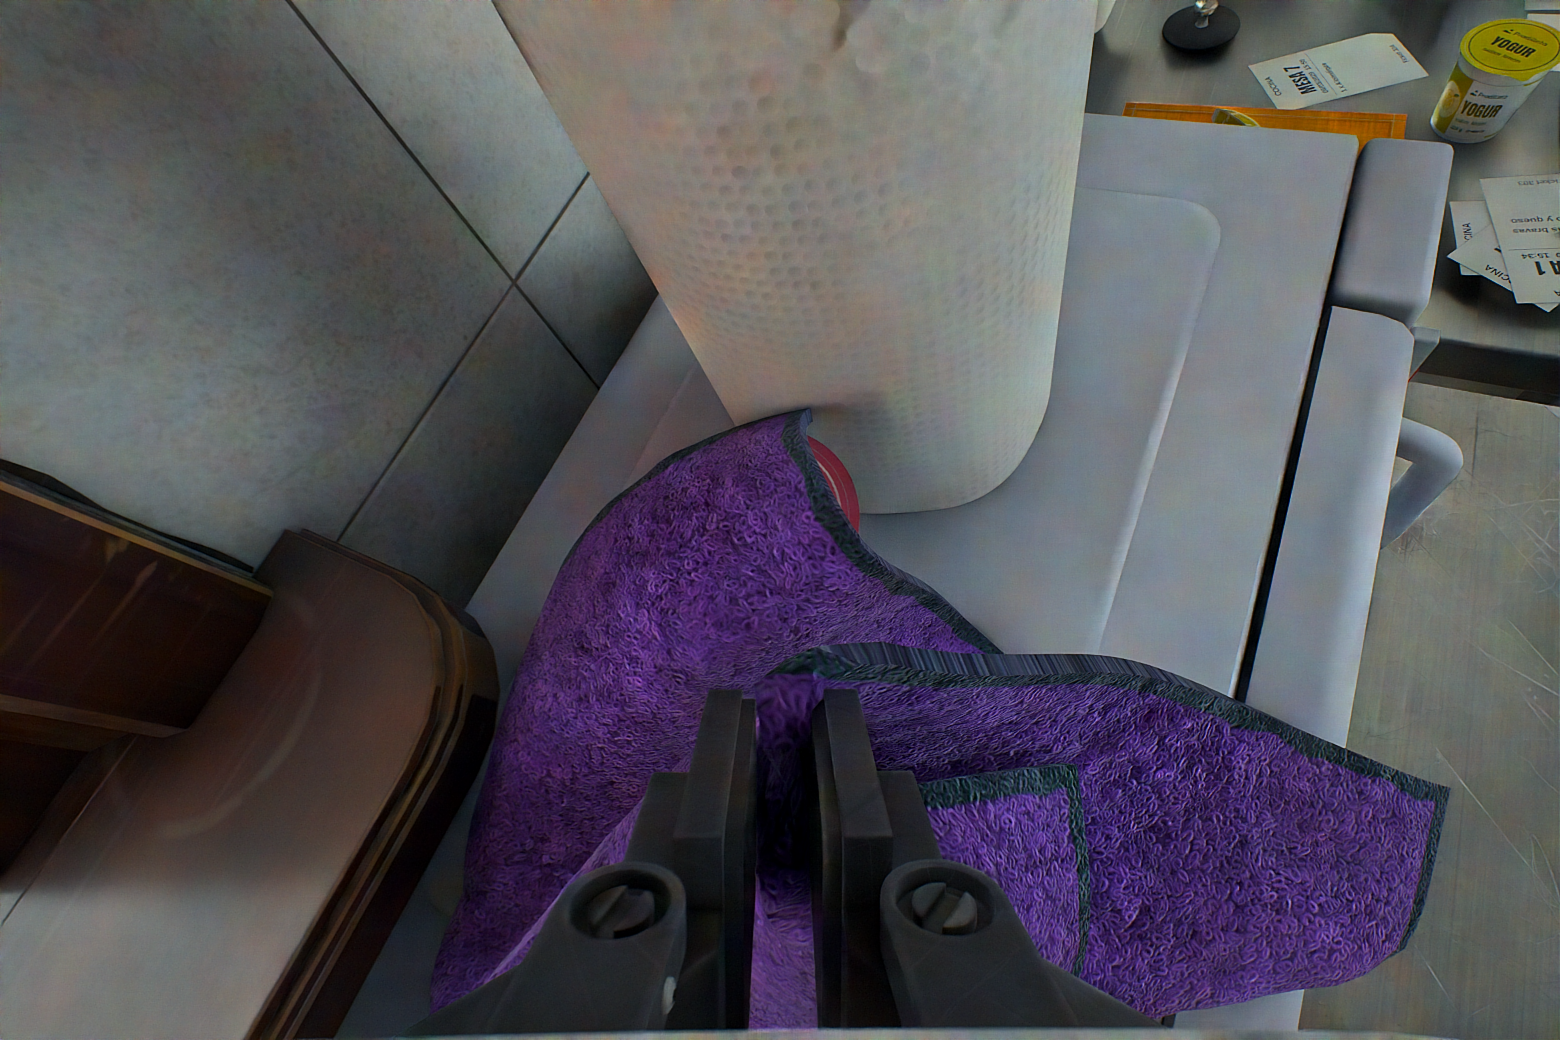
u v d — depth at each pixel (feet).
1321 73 2.181
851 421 0.718
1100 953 0.579
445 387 1.007
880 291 0.553
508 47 0.954
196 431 0.749
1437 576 1.523
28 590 0.610
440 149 0.907
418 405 0.974
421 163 0.892
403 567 1.021
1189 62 2.333
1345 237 0.941
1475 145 1.956
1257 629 0.769
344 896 0.656
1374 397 0.834
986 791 0.477
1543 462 1.573
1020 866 0.477
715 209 0.506
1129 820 0.579
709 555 0.635
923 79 0.416
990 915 0.229
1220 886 0.592
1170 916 0.588
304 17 0.741
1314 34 2.262
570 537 1.000
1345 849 0.604
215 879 0.675
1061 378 0.927
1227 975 0.589
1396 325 0.869
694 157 0.470
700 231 0.535
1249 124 2.070
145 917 0.674
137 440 0.706
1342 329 0.877
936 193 0.485
